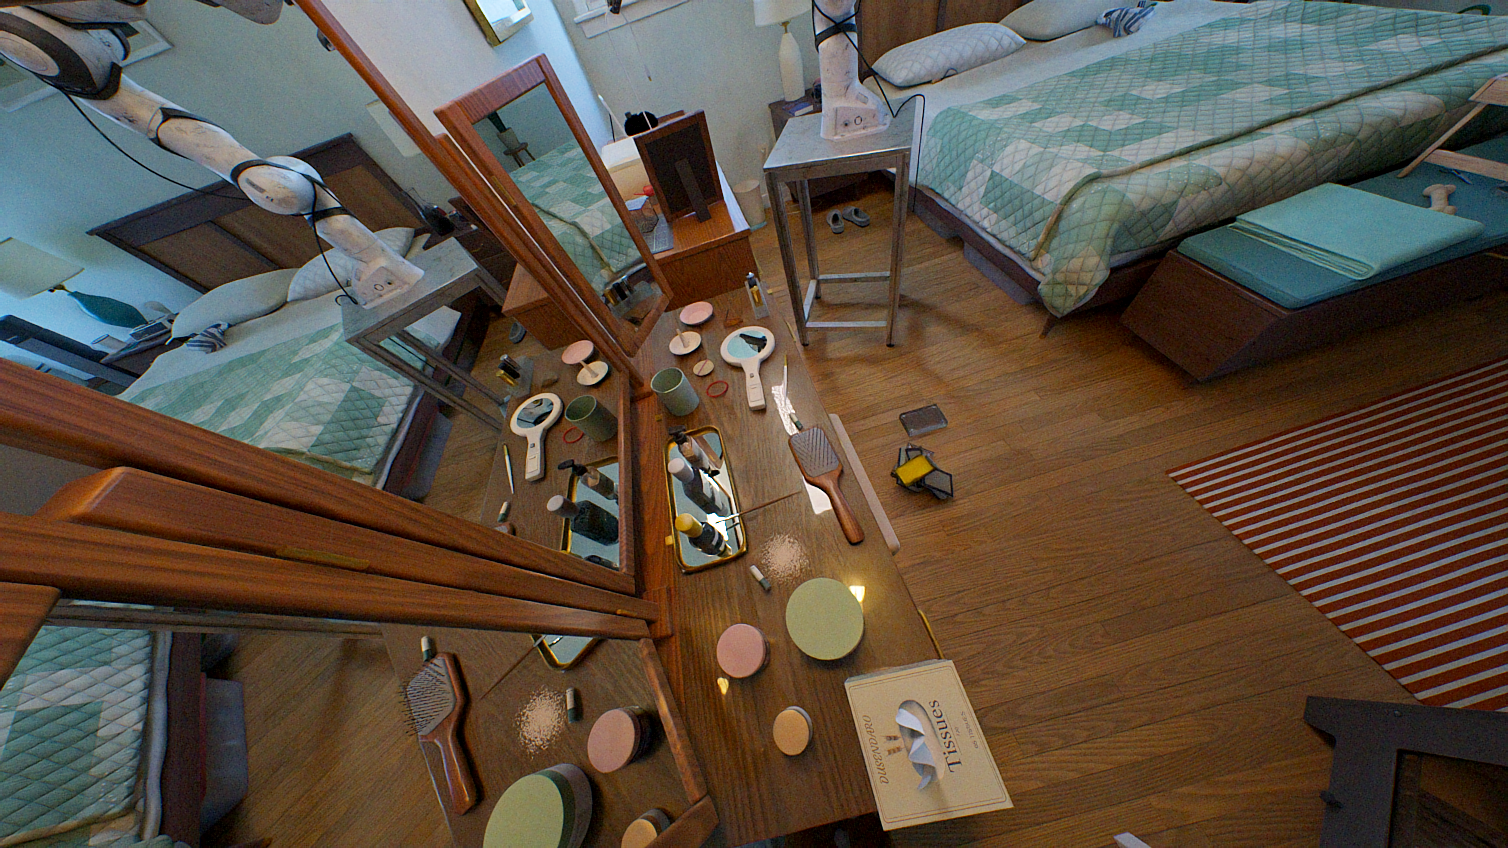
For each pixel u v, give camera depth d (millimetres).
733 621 560
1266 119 1175
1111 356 1485
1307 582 973
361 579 221
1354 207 1017
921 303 1889
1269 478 1125
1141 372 1419
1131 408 1348
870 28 2135
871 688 377
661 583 617
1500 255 941
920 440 1457
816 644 466
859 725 362
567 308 645
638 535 677
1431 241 909
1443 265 954
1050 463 1299
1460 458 1050
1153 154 1199
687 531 551
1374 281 946
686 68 2138
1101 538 1138
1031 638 1037
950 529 1247
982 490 1297
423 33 658
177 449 181
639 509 708
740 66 2183
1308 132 1104
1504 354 1182
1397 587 931
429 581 271
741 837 426
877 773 340
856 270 2158
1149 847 738
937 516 1280
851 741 453
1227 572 1026
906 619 513
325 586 202
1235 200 1148
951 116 1660
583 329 685
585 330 688
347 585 212
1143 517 1145
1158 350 1324
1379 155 1130
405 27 614
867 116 1153
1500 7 2016
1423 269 960
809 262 1891
